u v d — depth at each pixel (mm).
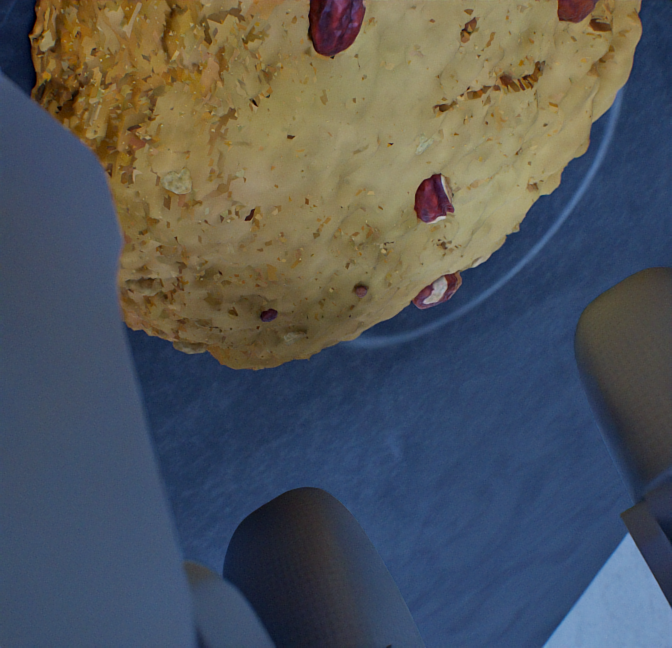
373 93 110
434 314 198
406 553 278
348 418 206
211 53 100
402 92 113
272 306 129
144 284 123
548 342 239
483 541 310
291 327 138
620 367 127
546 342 238
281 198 116
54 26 105
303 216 119
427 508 264
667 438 118
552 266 214
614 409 125
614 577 443
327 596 133
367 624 131
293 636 131
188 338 134
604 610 452
